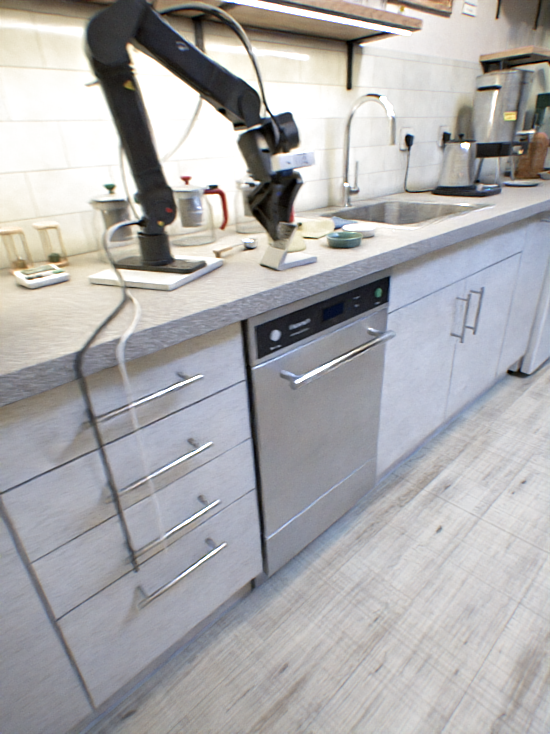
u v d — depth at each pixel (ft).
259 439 3.023
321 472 3.723
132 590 2.707
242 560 3.411
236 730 3.079
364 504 4.920
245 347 2.728
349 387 3.605
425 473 5.321
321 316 3.045
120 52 2.272
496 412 6.399
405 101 5.911
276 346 2.826
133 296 2.527
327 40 4.750
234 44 4.014
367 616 3.766
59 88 3.205
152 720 3.158
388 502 4.929
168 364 2.367
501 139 6.299
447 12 5.893
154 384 2.345
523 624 3.638
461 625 3.657
